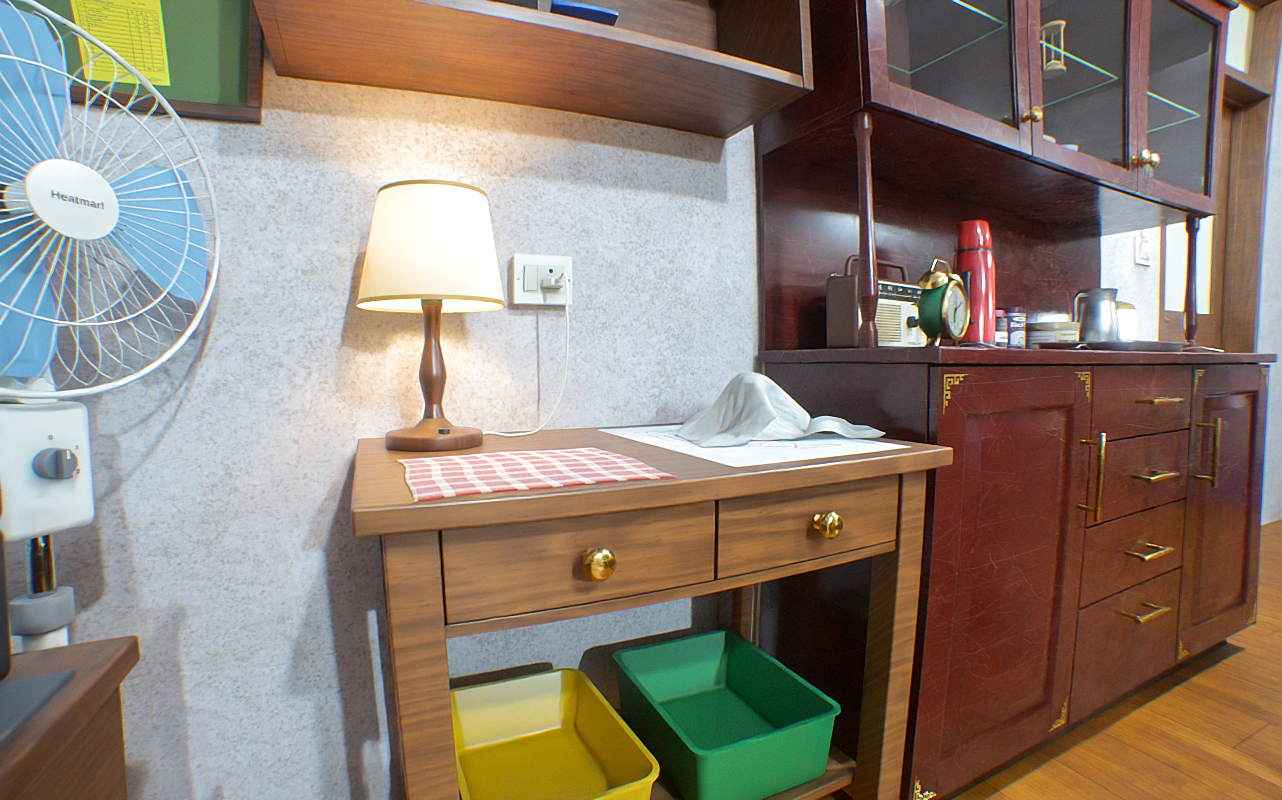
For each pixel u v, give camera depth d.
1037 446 0.968
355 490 0.534
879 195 1.350
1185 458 1.251
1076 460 1.029
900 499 0.770
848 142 1.110
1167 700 1.276
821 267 1.279
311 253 0.888
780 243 1.230
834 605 1.042
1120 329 1.532
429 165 0.958
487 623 0.549
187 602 0.827
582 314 1.084
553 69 0.886
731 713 1.013
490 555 0.546
